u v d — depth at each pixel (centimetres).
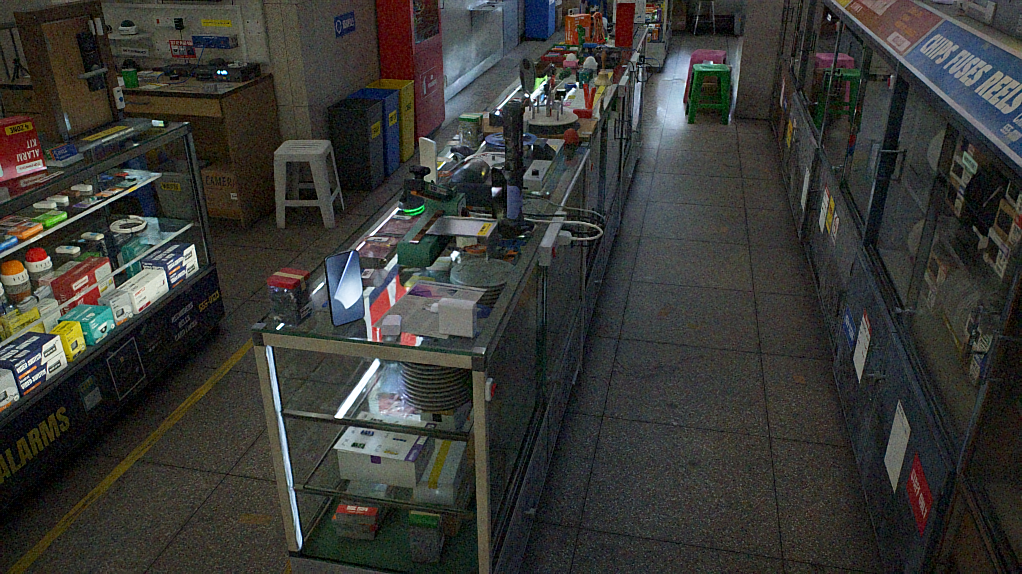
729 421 294.9
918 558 192.3
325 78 509.9
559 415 276.3
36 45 271.1
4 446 243.2
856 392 270.2
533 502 235.6
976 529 163.9
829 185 378.9
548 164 249.8
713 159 588.3
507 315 173.9
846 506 253.5
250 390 315.9
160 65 500.6
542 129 292.3
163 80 467.0
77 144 284.4
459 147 275.0
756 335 352.5
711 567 230.9
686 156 595.6
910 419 208.5
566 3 1188.5
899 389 220.8
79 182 264.3
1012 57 195.8
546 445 251.6
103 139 292.1
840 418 296.1
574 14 502.4
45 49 275.0
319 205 465.7
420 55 600.1
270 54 480.8
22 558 235.9
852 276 292.8
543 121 294.1
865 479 248.0
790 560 233.1
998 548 153.8
